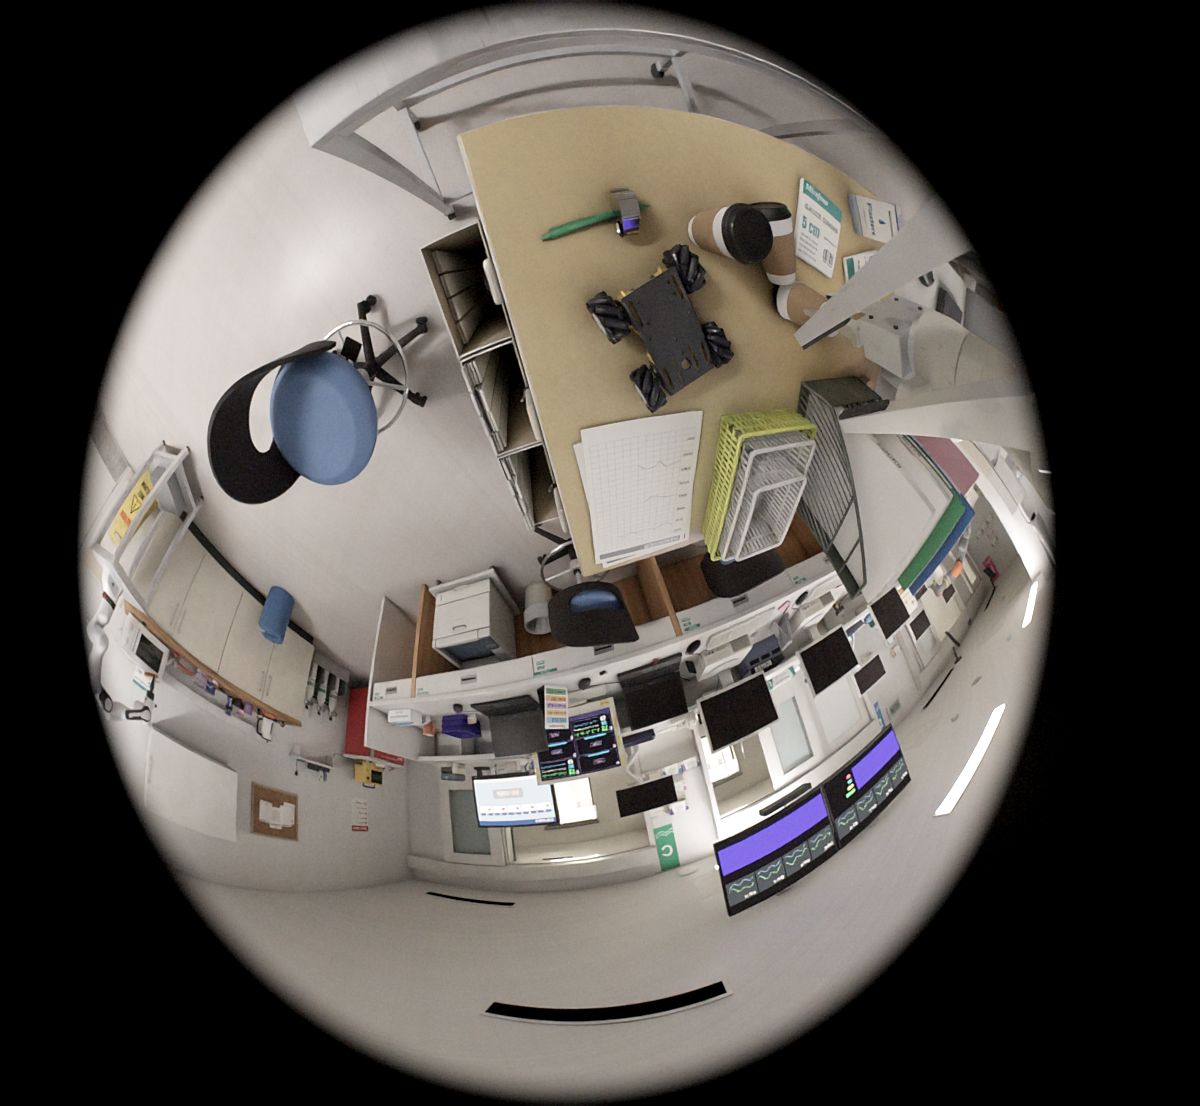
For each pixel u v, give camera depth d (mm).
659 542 635
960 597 2075
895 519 264
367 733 1400
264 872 709
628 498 533
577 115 119
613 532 589
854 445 325
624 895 1922
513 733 1691
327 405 542
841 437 332
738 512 478
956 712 797
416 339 950
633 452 465
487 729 2093
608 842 4575
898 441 261
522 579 2148
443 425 1256
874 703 2395
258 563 1496
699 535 650
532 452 929
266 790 1266
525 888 2413
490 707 1595
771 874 983
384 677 1753
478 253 682
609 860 2420
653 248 250
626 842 4230
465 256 529
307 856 1294
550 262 257
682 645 1430
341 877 1513
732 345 346
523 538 1864
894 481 252
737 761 5327
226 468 380
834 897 505
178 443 621
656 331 288
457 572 1981
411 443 1276
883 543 301
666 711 1607
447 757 1762
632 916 1440
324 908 889
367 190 441
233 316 475
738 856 1176
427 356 1015
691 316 275
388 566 1820
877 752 1118
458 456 1388
